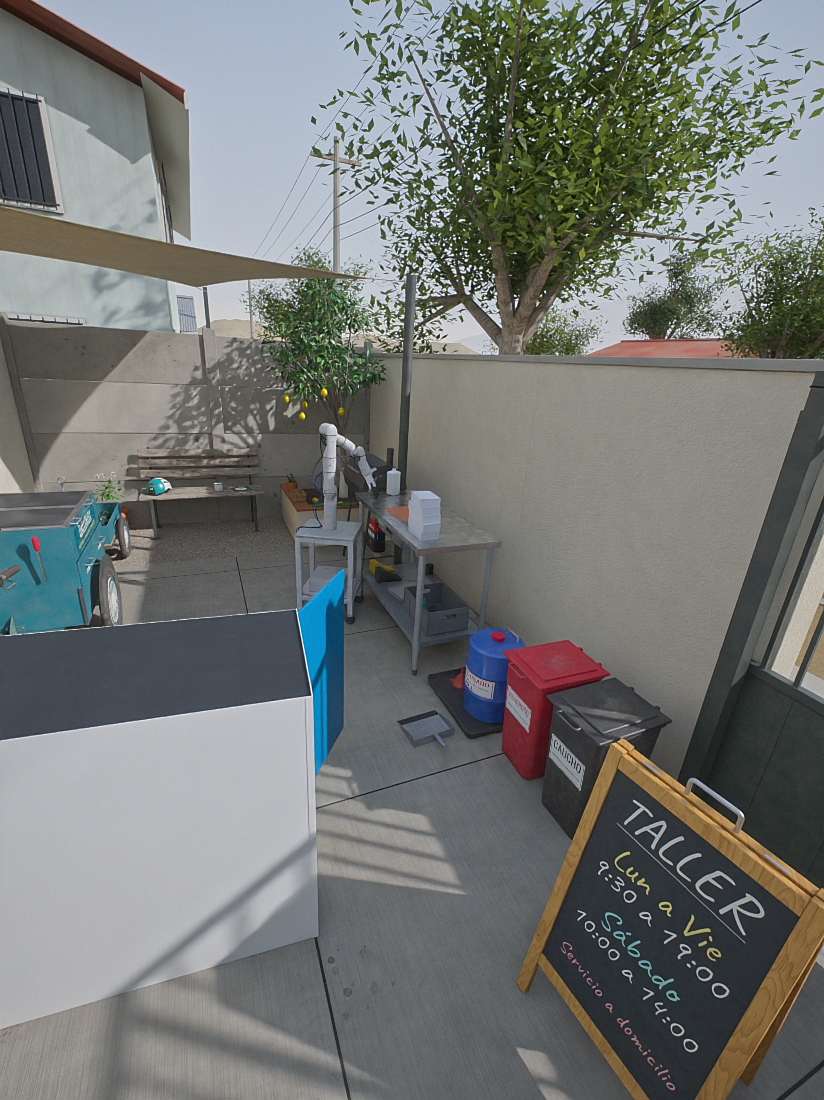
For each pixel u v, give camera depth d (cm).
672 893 119.1
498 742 259.0
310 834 148.5
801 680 171.5
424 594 343.9
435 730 264.1
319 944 164.6
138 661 141.6
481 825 211.3
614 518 251.3
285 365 541.1
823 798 168.6
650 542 232.0
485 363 349.0
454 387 394.3
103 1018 143.2
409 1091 132.7
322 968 158.3
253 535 532.9
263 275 369.9
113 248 313.9
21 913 127.6
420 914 175.6
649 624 237.1
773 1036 122.1
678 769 229.4
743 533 191.1
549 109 460.8
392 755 245.9
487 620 380.3
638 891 126.2
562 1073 138.0
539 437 301.0
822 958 170.0
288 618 170.0
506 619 355.0
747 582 174.0
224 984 152.7
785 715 177.2
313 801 144.0
